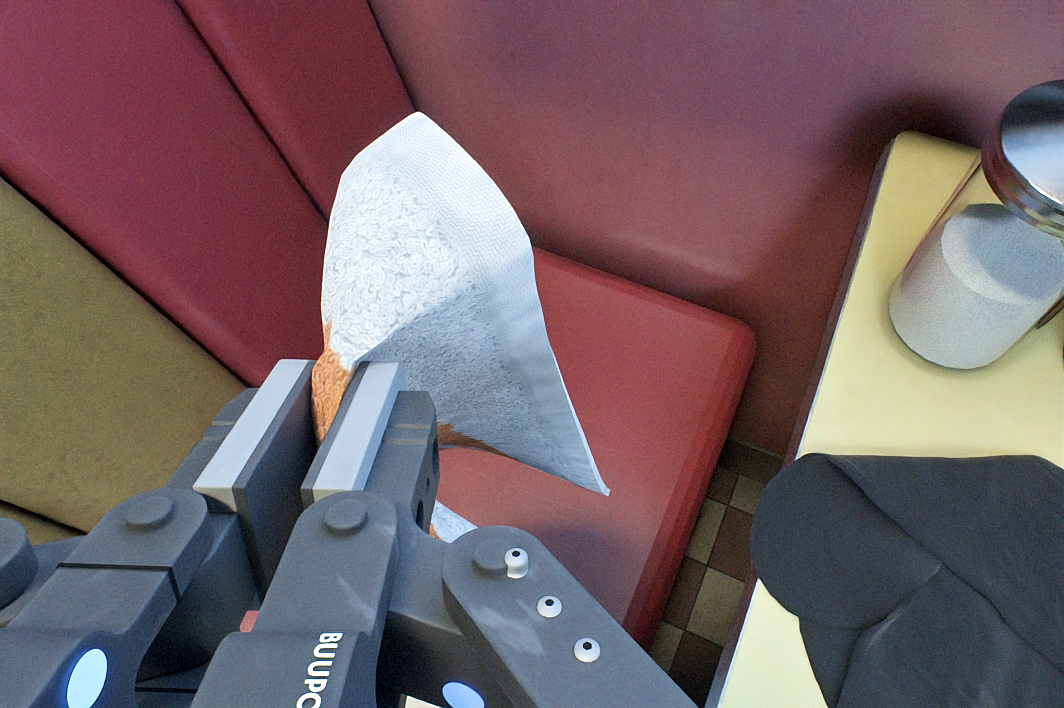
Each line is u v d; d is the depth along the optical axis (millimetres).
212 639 88
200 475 92
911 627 324
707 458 678
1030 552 336
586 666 67
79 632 64
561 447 262
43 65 381
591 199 709
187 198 481
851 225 588
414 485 98
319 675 60
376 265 119
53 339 424
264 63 508
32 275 404
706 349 722
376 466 101
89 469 468
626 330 736
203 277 510
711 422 689
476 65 618
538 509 655
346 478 92
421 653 80
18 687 58
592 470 294
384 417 109
